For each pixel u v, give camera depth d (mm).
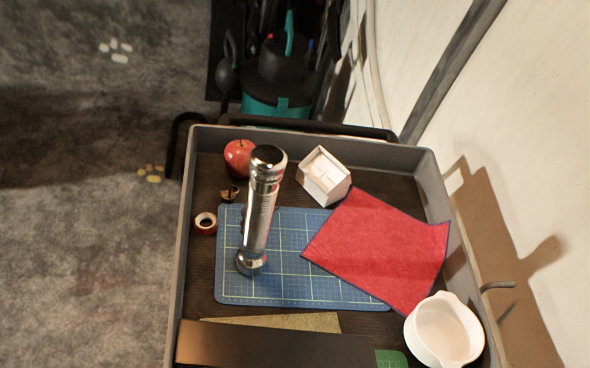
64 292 1516
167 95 2117
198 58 2299
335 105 1750
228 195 658
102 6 2380
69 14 2309
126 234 1662
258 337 529
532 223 618
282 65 1438
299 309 584
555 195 594
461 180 799
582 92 611
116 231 1665
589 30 640
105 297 1520
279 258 619
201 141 692
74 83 2098
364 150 698
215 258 613
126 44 2287
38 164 1813
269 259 617
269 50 1438
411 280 621
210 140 690
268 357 516
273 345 525
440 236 647
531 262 612
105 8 2379
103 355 1414
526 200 635
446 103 878
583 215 557
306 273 610
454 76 859
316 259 621
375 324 582
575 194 572
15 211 1677
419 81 1007
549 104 645
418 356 532
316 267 617
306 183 683
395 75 1148
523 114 678
